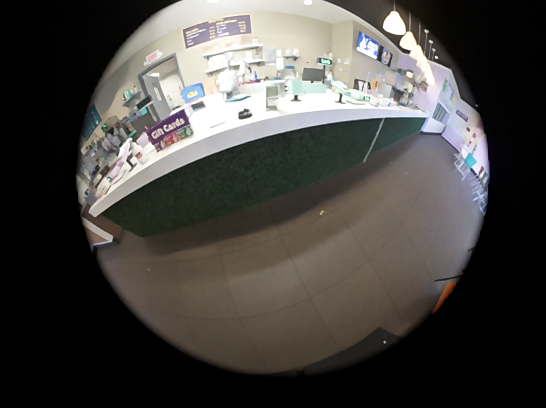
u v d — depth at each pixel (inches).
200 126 22.20
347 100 29.47
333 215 40.58
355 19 33.62
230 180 31.00
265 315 18.60
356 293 20.39
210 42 45.72
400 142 72.82
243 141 21.76
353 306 17.44
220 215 41.22
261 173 33.91
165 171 17.50
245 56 67.03
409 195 40.46
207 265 28.73
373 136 44.60
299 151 33.46
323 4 25.03
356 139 40.20
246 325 15.47
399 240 28.30
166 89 127.11
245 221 41.04
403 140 74.24
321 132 31.44
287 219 41.10
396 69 81.60
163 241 31.68
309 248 33.45
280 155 32.65
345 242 33.14
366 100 33.98
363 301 17.69
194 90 59.24
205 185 28.72
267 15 41.44
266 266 30.09
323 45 74.03
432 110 62.40
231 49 54.63
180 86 140.56
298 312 19.13
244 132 20.53
